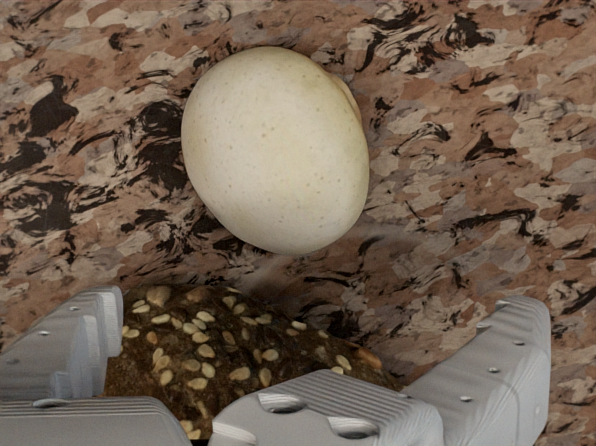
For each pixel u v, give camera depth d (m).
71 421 0.168
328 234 0.301
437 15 0.321
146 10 0.323
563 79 0.323
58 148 0.330
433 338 0.335
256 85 0.292
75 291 0.336
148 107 0.327
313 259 0.332
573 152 0.326
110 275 0.335
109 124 0.328
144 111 0.328
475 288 0.332
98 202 0.332
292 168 0.290
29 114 0.329
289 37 0.323
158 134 0.328
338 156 0.293
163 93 0.327
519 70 0.323
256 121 0.290
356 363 0.321
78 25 0.324
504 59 0.323
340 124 0.294
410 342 0.335
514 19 0.321
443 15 0.321
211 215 0.331
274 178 0.291
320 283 0.333
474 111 0.325
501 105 0.324
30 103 0.328
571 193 0.328
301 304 0.334
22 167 0.331
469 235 0.330
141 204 0.331
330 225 0.299
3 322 0.338
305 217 0.295
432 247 0.331
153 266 0.334
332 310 0.334
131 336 0.314
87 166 0.330
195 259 0.333
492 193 0.328
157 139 0.329
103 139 0.329
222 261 0.333
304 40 0.323
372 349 0.336
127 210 0.332
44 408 0.177
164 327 0.313
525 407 0.208
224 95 0.294
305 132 0.289
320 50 0.324
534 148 0.326
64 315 0.228
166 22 0.324
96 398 0.177
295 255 0.332
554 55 0.322
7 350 0.217
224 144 0.294
